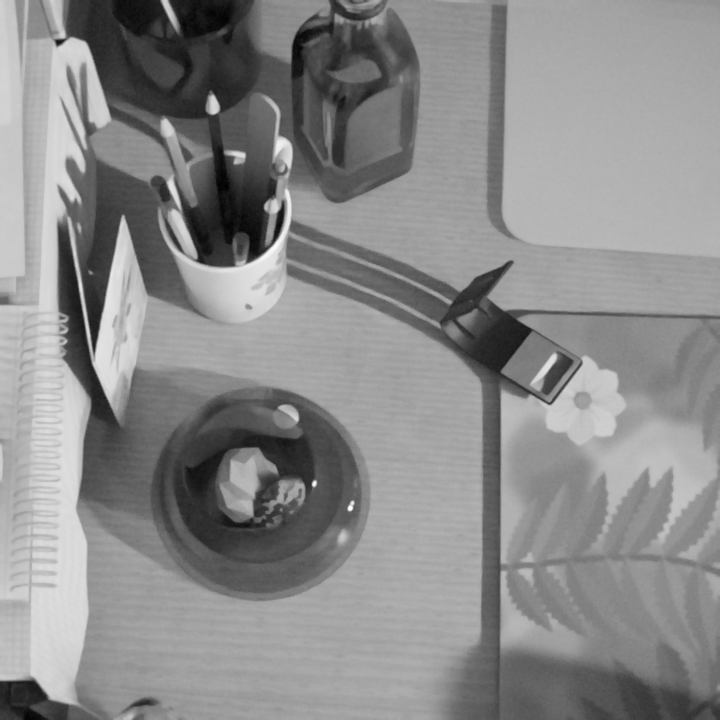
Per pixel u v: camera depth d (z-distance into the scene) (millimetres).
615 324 1065
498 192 1098
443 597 1019
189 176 995
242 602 1016
